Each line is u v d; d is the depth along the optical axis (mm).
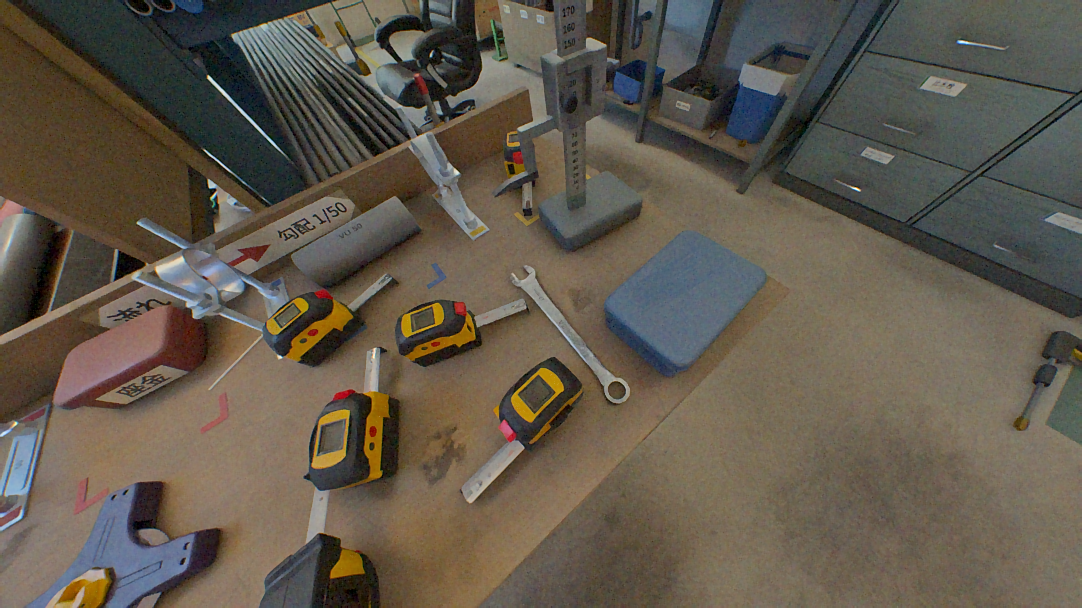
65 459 325
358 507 270
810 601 775
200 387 355
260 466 299
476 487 255
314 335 327
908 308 1161
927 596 758
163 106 533
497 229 445
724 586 806
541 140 562
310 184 681
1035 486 847
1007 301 1134
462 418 303
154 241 394
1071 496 828
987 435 921
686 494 923
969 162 1052
